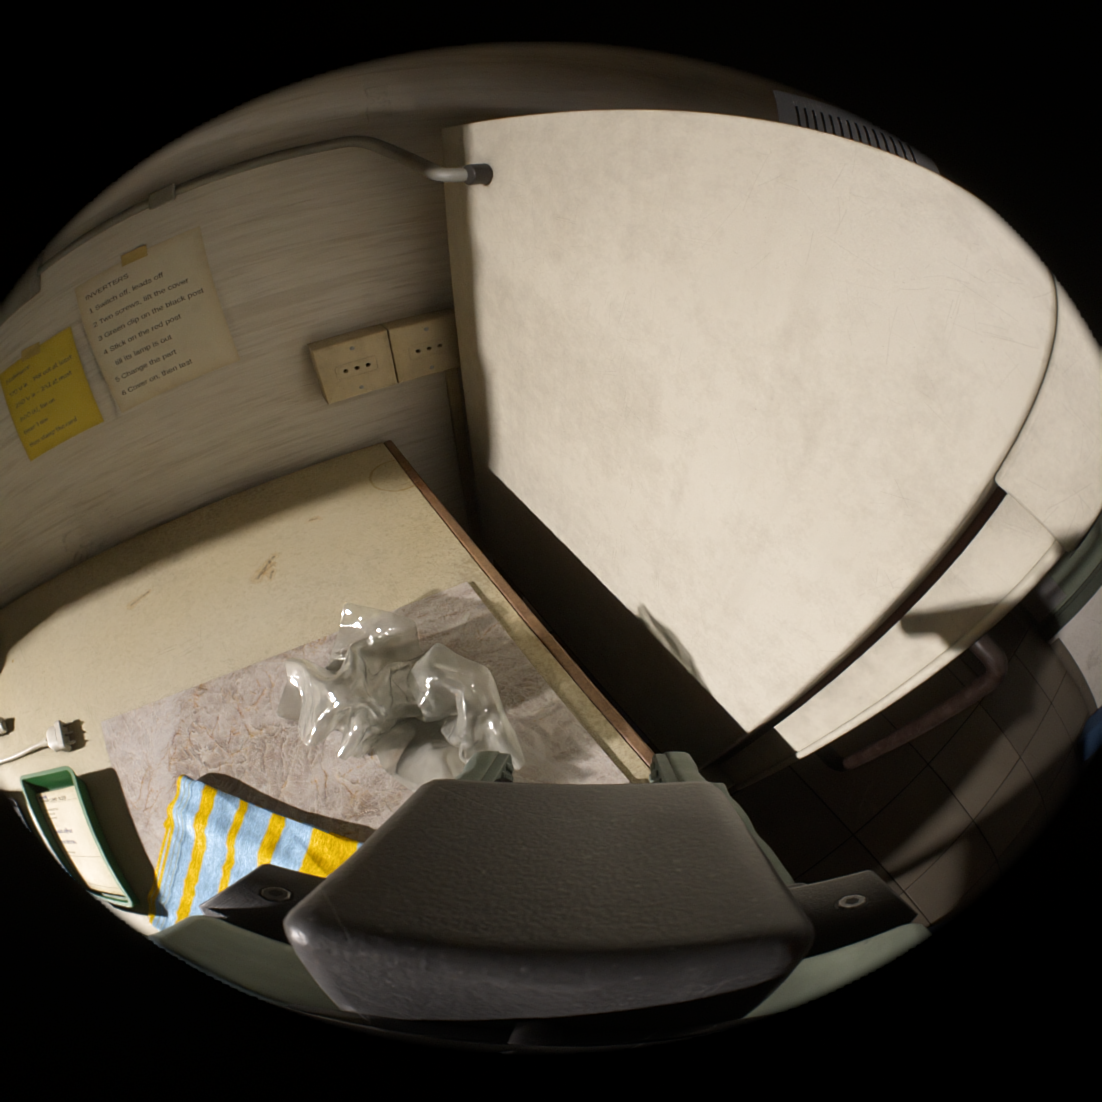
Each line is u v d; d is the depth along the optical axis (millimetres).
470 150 324
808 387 227
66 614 465
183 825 306
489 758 146
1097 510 108
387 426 670
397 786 363
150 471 521
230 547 542
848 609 271
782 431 257
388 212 434
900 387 181
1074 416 104
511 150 287
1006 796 916
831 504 251
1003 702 1175
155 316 386
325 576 513
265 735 387
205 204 313
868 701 318
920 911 697
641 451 381
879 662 298
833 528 257
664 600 458
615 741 394
